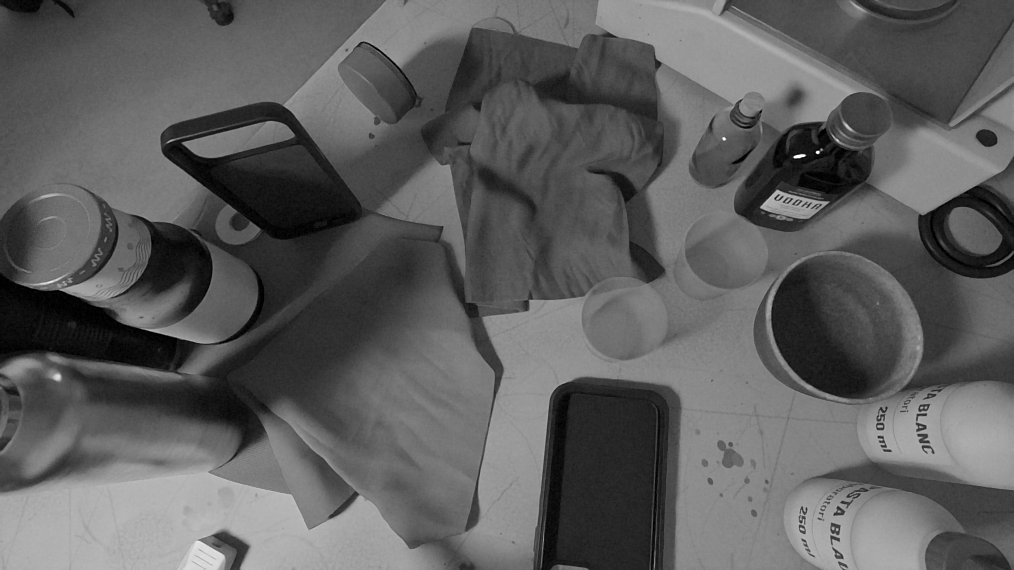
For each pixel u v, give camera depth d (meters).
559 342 0.421
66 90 1.589
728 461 0.392
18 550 0.396
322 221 0.456
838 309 0.410
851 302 0.406
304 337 0.415
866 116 0.309
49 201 0.290
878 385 0.366
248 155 0.348
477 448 0.401
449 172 0.465
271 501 0.398
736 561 0.375
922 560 0.262
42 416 0.252
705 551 0.377
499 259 0.435
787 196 0.381
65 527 0.399
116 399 0.286
